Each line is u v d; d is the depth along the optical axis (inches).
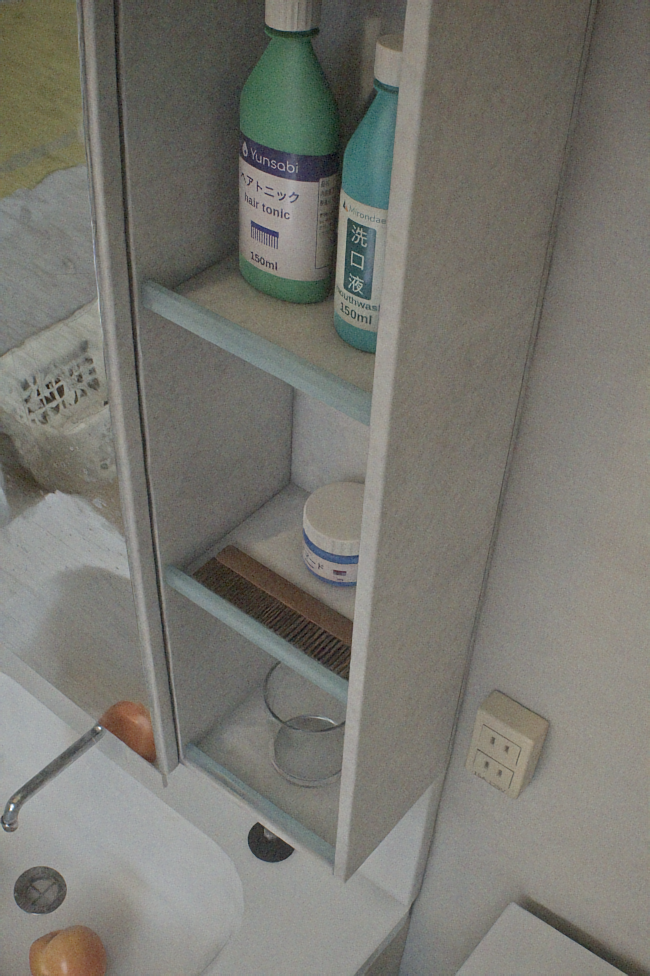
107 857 50.56
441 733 35.46
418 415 22.25
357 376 23.14
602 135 21.70
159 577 30.62
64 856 50.70
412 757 33.96
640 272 23.02
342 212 21.90
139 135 21.60
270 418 31.47
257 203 23.44
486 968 37.45
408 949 49.75
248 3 22.16
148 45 20.46
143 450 27.43
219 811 47.44
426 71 16.33
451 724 35.97
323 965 42.73
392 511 23.47
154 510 28.78
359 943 43.56
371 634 25.89
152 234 23.50
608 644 30.05
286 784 36.69
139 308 24.37
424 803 39.02
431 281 19.92
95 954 44.62
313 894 44.99
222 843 46.32
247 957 42.67
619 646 29.82
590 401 25.84
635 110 20.91
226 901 45.78
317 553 30.70
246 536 32.49
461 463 25.51
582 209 23.02
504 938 38.34
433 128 17.35
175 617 32.24
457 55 16.82
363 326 23.17
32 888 49.85
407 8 15.79
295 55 21.10
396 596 26.07
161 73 21.18
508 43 17.95
